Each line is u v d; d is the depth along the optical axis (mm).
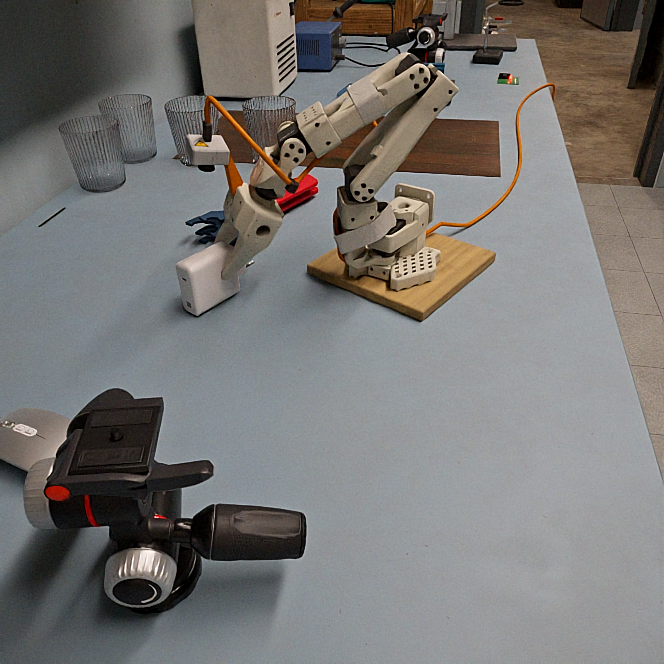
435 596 401
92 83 1032
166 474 324
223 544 366
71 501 342
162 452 510
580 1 7381
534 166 1008
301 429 528
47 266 772
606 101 4240
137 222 870
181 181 990
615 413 535
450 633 381
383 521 449
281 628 386
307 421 536
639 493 465
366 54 1721
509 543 432
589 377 575
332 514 455
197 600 402
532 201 897
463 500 463
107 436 345
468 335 633
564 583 406
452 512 454
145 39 1184
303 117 593
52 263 778
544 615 389
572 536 435
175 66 1316
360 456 501
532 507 456
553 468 486
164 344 632
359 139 1134
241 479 485
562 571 413
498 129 1162
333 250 760
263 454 506
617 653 369
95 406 402
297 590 407
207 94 1361
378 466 492
